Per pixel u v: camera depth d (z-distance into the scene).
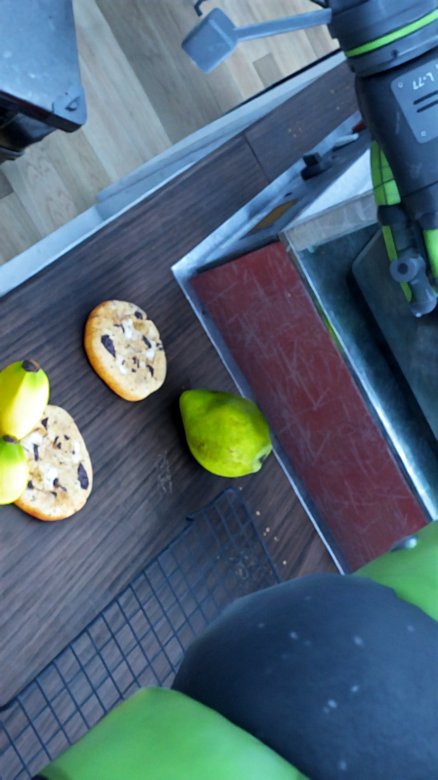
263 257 0.826
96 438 0.731
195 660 0.055
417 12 0.519
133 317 0.779
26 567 0.646
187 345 0.852
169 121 2.539
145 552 0.740
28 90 1.600
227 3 2.961
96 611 0.685
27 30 1.638
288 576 0.882
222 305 0.871
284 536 0.893
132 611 0.713
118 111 2.372
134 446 0.762
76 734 0.642
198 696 0.053
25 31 1.633
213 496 0.825
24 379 0.555
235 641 0.053
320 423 0.888
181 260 0.873
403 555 0.061
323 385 0.865
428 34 0.524
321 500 0.935
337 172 0.948
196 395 0.799
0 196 1.975
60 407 0.709
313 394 0.875
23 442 0.653
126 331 0.768
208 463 0.782
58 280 0.743
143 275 0.828
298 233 0.798
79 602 0.675
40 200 2.066
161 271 0.850
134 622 0.712
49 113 1.635
